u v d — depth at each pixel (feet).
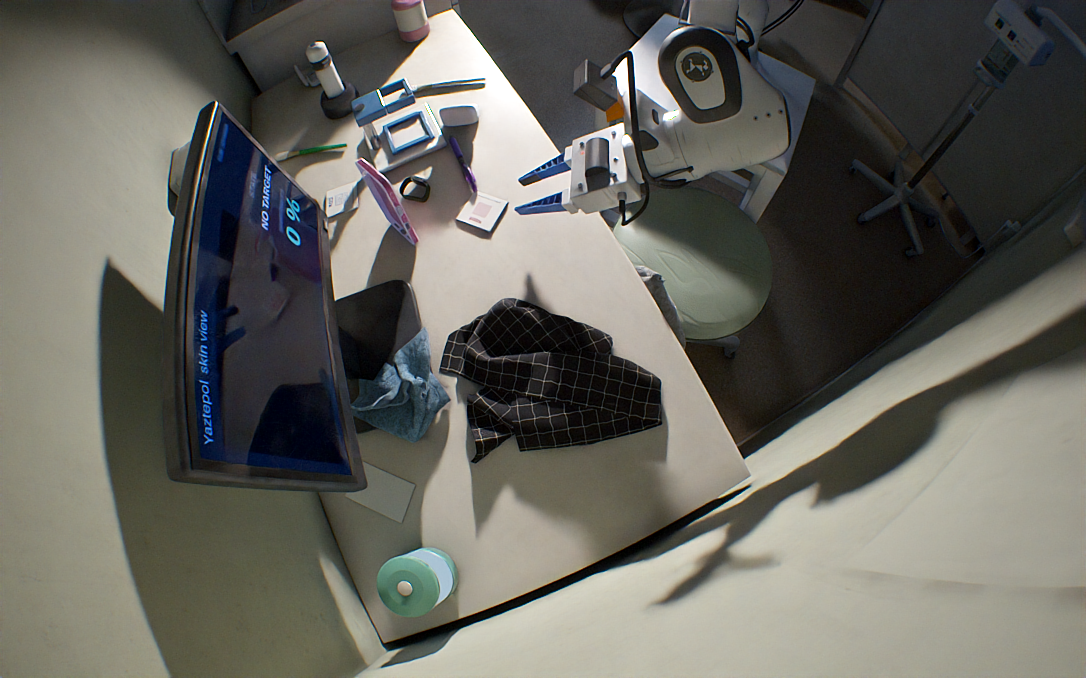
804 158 5.350
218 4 2.168
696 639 0.652
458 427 1.885
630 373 1.885
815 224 4.987
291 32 2.583
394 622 1.601
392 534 1.734
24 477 0.412
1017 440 0.475
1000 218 4.036
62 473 0.532
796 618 0.528
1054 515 0.259
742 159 1.524
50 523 0.439
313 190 2.340
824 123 5.608
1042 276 1.144
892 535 0.567
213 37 2.099
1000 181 3.797
